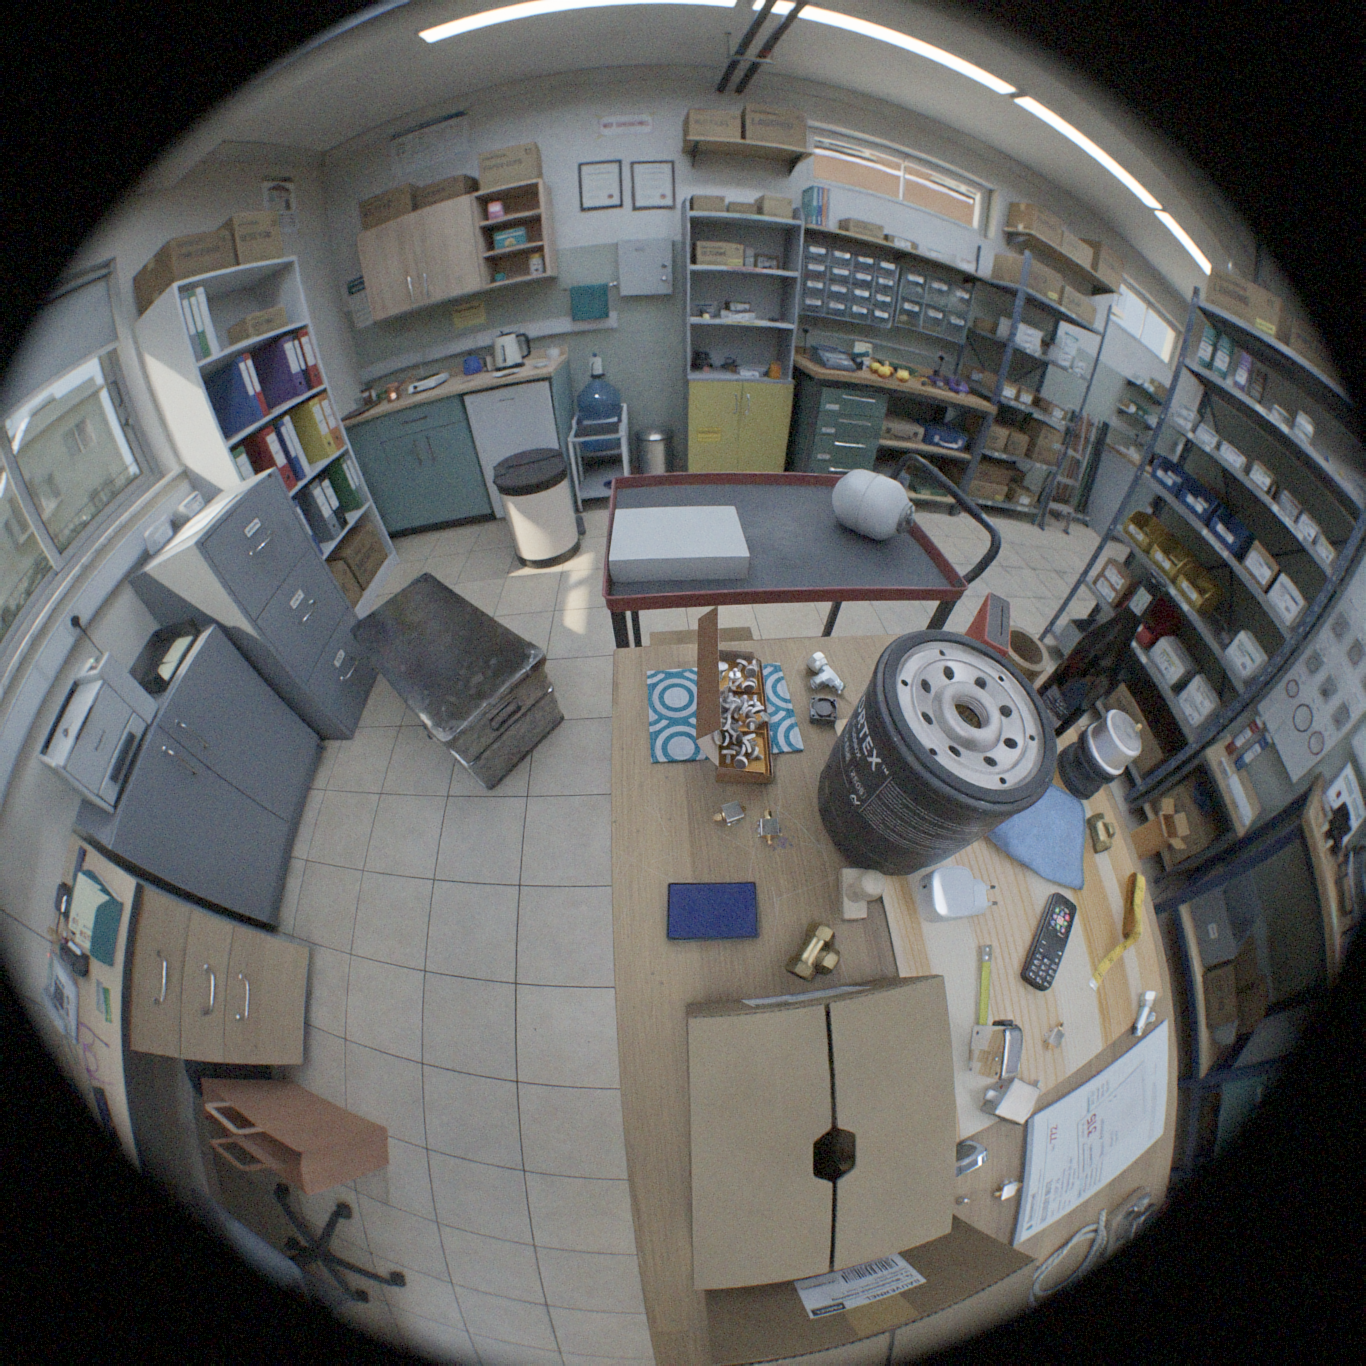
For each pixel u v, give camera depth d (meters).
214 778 0.783
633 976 0.338
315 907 0.989
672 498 0.933
